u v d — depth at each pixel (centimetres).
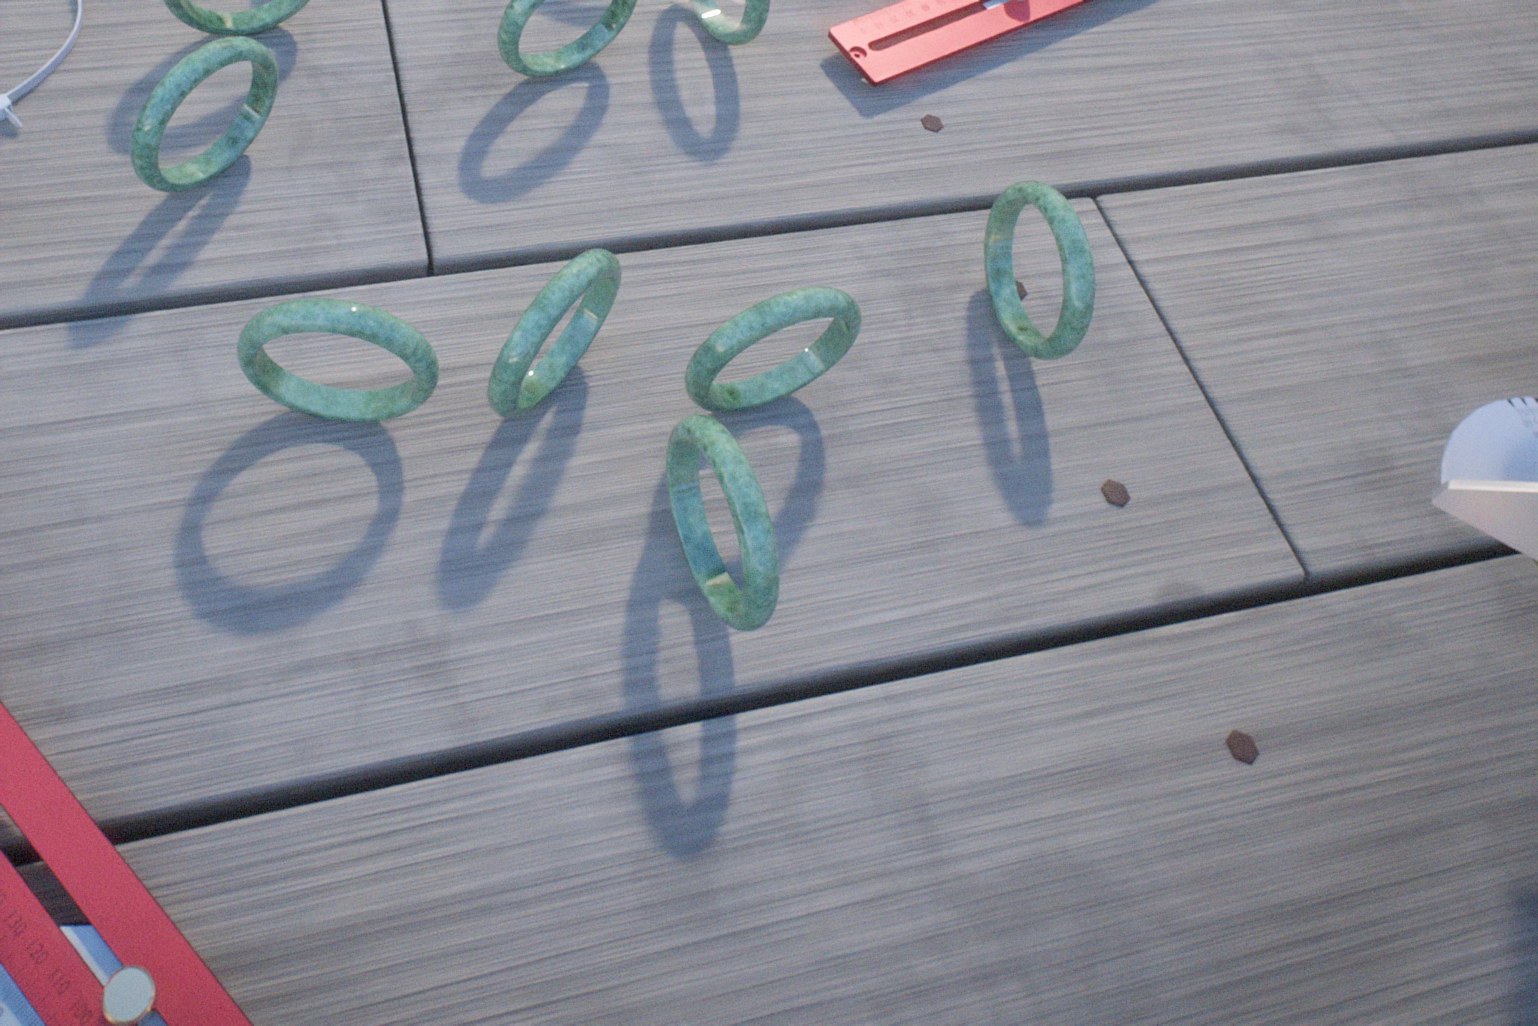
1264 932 44.6
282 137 60.5
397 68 64.5
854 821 45.2
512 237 58.6
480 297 56.5
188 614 46.9
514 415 50.8
